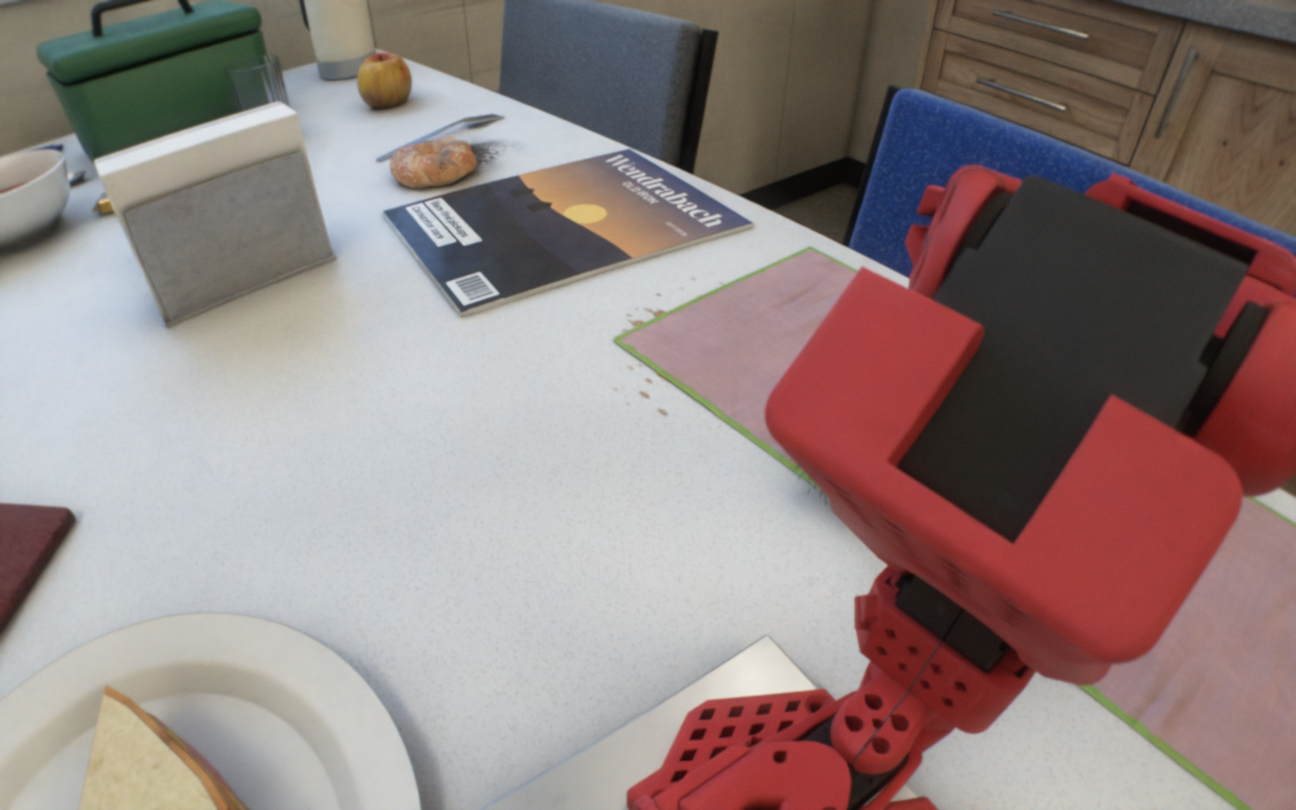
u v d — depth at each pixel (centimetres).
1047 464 7.2
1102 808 25.0
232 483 38.7
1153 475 6.2
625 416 42.9
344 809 25.4
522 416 42.9
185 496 37.9
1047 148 56.4
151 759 22.8
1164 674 29.2
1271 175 101.8
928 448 7.9
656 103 92.6
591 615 32.8
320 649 29.4
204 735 27.6
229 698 28.9
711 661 31.0
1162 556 6.0
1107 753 26.7
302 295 53.5
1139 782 25.7
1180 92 106.8
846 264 56.2
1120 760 26.5
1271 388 6.4
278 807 25.6
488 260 55.7
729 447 40.9
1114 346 7.2
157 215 45.8
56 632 31.0
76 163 80.5
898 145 67.6
